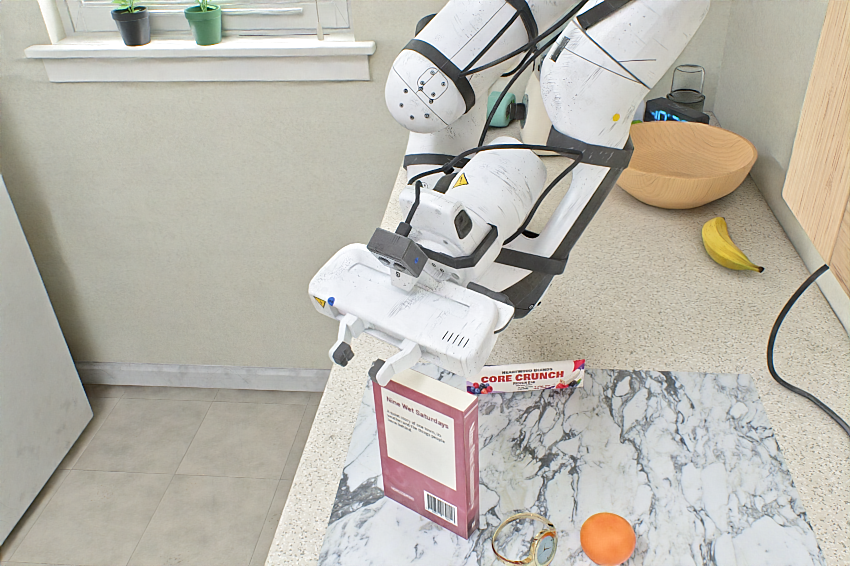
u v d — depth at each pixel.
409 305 0.718
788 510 0.783
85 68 1.877
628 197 1.409
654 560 0.739
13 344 1.902
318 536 0.782
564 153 0.793
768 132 1.383
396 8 1.729
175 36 1.888
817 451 0.852
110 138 1.990
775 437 0.871
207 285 2.217
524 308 0.865
